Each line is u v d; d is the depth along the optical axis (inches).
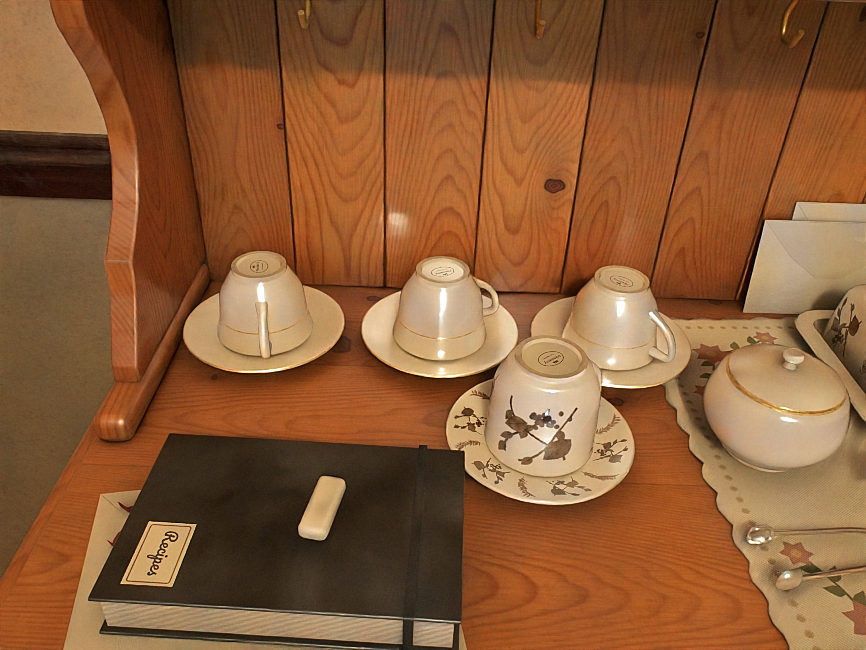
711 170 27.80
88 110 28.28
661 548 20.49
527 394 20.88
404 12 24.85
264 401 24.87
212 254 30.08
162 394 24.98
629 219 28.96
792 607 19.05
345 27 25.15
